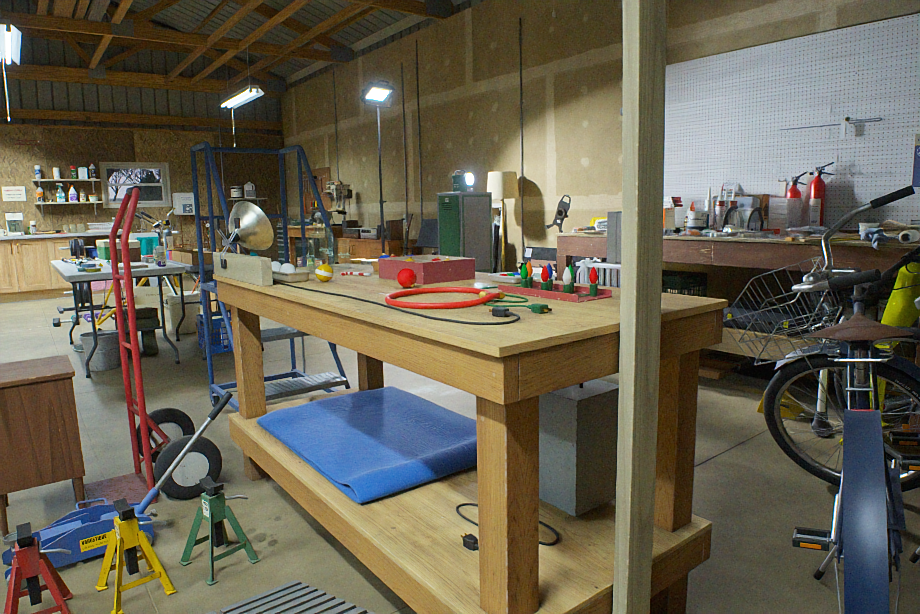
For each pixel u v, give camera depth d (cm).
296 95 1001.9
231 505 227.7
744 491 228.9
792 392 347.3
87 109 887.7
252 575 182.6
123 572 183.9
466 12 634.3
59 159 861.6
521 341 107.2
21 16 621.8
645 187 116.8
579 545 147.6
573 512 157.4
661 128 118.1
